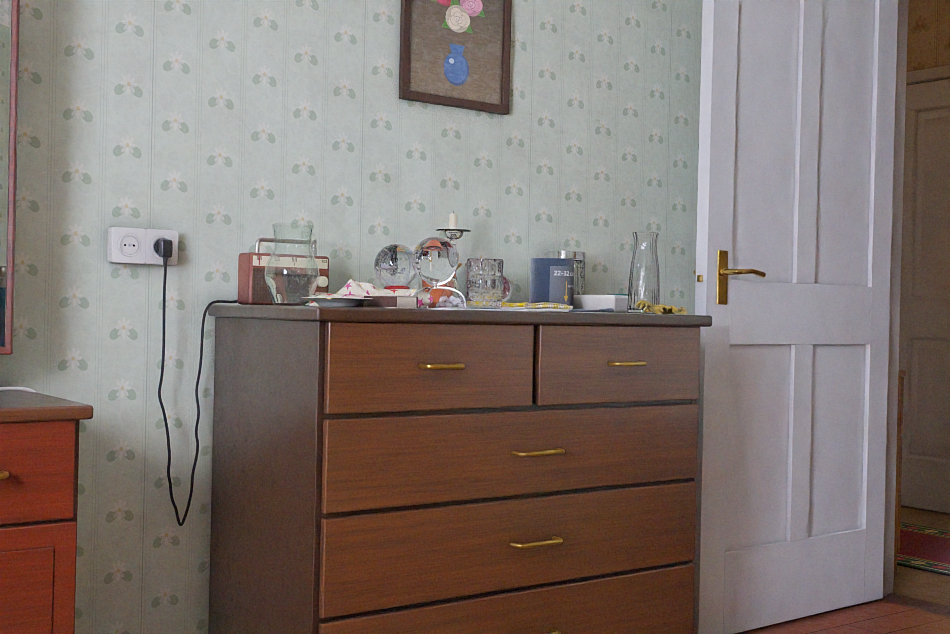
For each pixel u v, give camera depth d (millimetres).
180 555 2584
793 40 3420
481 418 2445
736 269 3174
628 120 3374
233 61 2637
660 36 3444
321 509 2237
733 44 3229
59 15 2406
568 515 2596
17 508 1966
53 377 2412
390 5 2883
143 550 2534
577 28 3250
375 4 2857
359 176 2839
